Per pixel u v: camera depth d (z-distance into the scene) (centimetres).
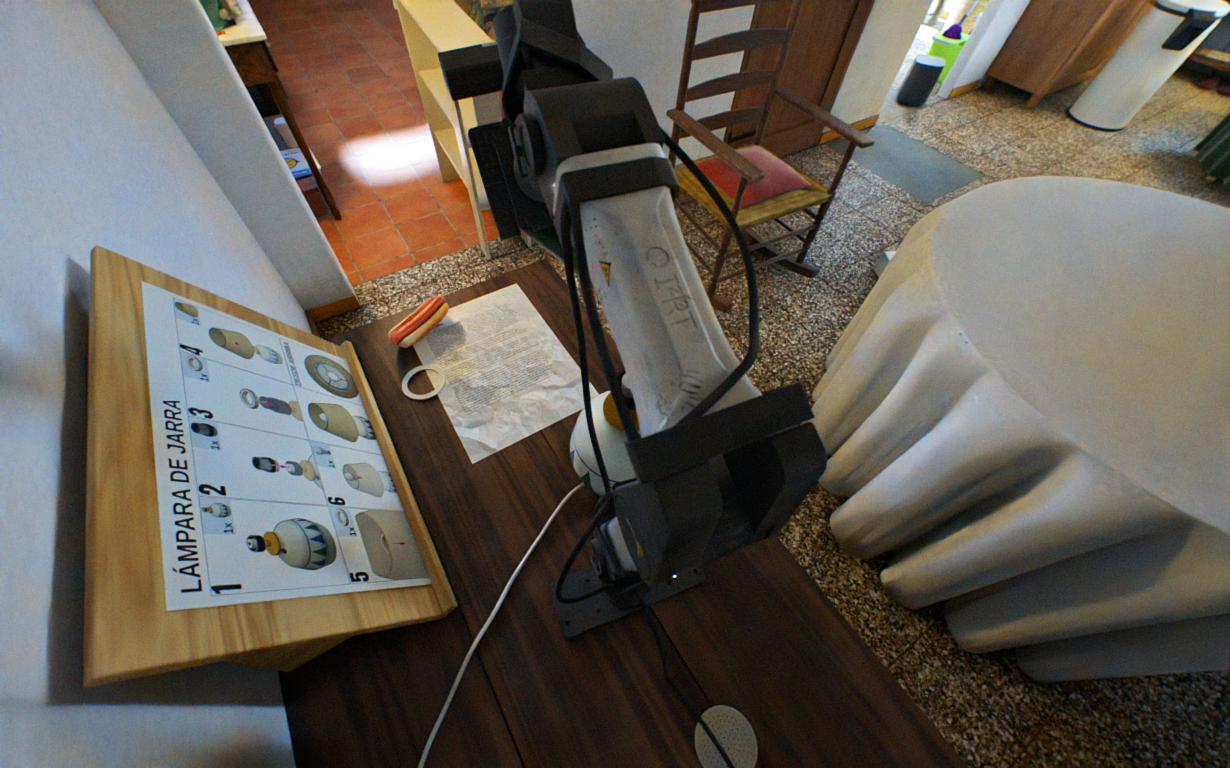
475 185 197.6
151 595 35.7
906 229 252.1
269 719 50.3
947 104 344.5
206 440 48.7
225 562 41.7
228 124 140.4
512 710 54.3
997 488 106.1
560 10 30.3
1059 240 123.2
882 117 329.4
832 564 146.9
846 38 251.2
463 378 82.1
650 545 25.4
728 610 61.2
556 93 27.0
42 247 51.0
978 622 126.3
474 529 66.5
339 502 57.3
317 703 54.2
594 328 22.3
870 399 139.7
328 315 201.6
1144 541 87.4
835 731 53.9
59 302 49.3
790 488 23.6
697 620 60.4
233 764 42.5
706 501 21.6
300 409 63.4
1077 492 87.5
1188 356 100.1
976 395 99.5
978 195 134.9
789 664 57.7
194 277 91.1
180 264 87.3
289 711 53.7
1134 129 328.6
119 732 33.6
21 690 28.8
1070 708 126.1
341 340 86.6
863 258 236.8
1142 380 95.8
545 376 82.9
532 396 80.3
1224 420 90.5
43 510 36.0
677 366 23.7
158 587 36.4
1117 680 130.3
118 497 38.6
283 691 54.8
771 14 215.3
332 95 327.1
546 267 100.0
